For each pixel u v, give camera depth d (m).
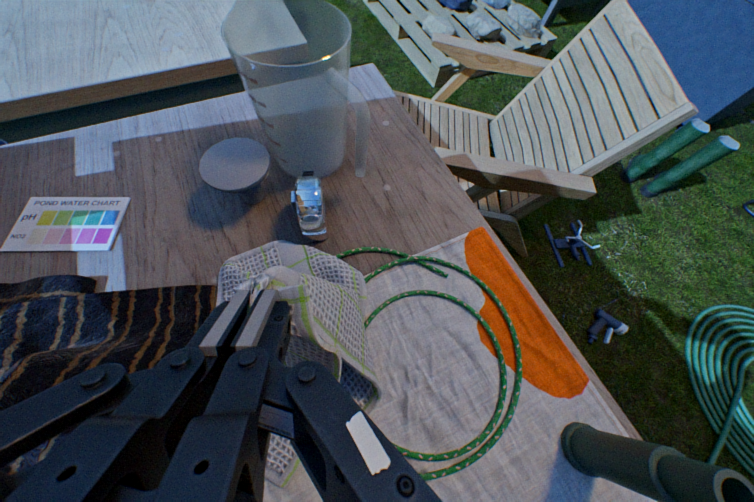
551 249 1.341
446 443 0.237
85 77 0.407
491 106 1.771
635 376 1.109
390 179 0.359
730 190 1.574
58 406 0.063
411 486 0.052
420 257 0.301
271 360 0.086
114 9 0.485
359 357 0.211
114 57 0.430
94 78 0.407
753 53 1.392
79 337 0.245
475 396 0.254
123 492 0.051
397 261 0.301
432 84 1.811
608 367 1.117
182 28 0.473
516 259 1.306
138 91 0.435
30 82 0.396
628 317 1.215
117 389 0.070
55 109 0.411
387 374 0.258
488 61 1.049
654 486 0.170
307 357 0.181
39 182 0.326
